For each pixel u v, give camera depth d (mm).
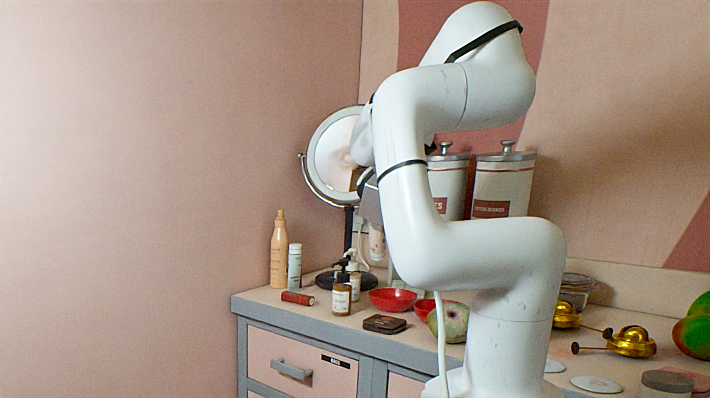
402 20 1324
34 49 1010
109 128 1120
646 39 983
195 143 1232
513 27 674
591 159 1084
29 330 1131
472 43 673
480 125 687
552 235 617
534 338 642
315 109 1391
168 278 1278
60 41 1030
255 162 1331
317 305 1257
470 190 1280
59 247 1123
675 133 978
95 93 1088
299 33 1311
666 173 999
